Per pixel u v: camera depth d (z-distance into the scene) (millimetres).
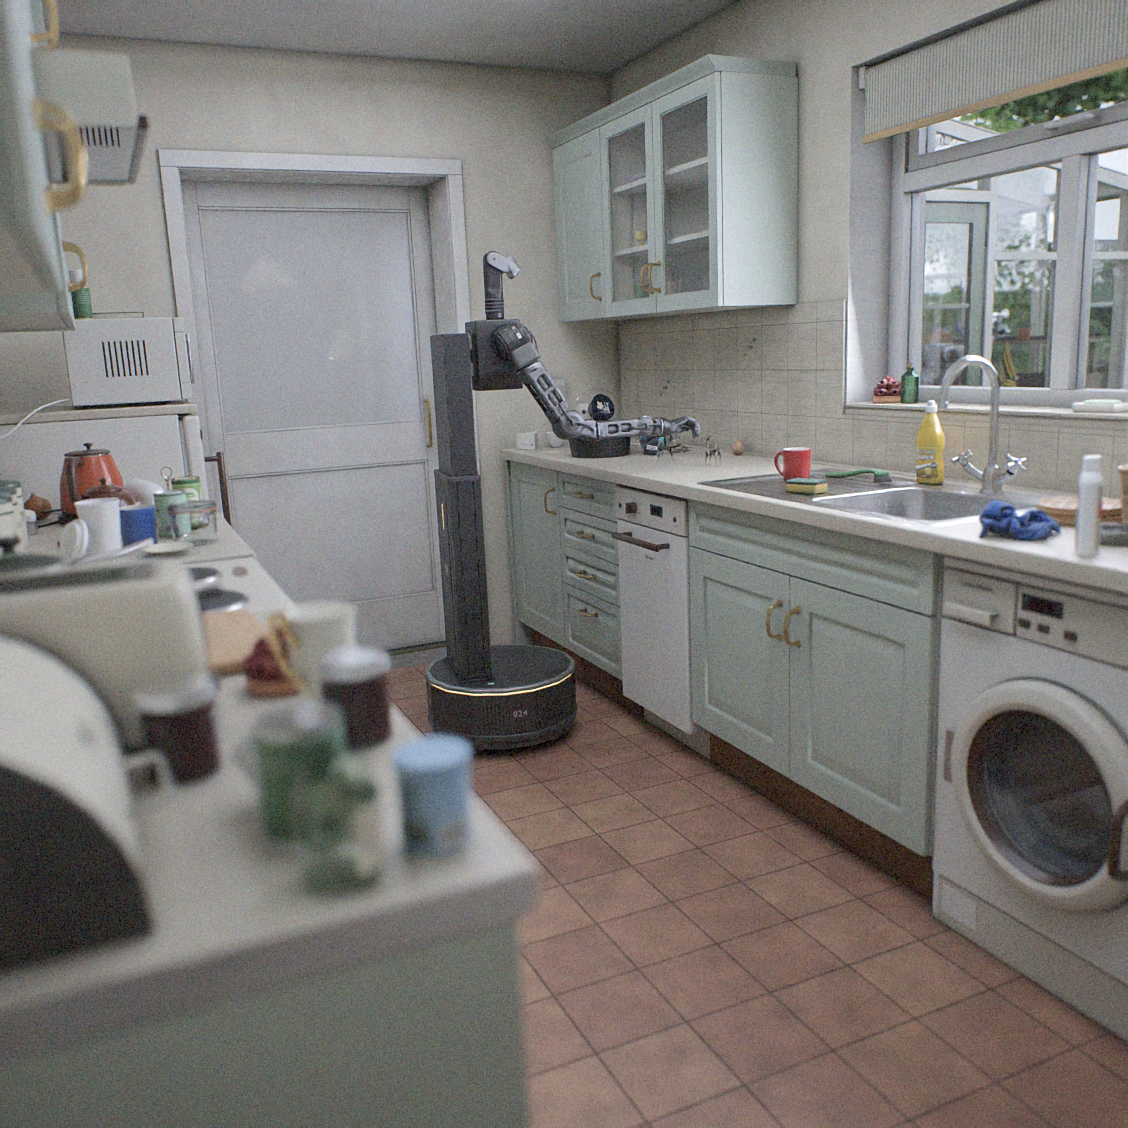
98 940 732
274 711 901
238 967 734
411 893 793
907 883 2476
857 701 2463
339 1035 778
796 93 3253
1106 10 2304
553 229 4358
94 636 1052
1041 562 1879
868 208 3141
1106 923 1913
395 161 4025
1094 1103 1765
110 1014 702
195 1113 741
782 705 2749
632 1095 1832
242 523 4312
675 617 3202
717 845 2728
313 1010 765
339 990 771
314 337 4309
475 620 3362
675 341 4110
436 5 3387
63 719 862
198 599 1164
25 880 704
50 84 1465
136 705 1077
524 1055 851
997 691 2031
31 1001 679
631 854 2700
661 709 3364
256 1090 757
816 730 2631
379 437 4480
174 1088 731
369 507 4527
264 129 3822
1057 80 2433
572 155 4069
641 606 3403
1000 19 2568
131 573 1128
